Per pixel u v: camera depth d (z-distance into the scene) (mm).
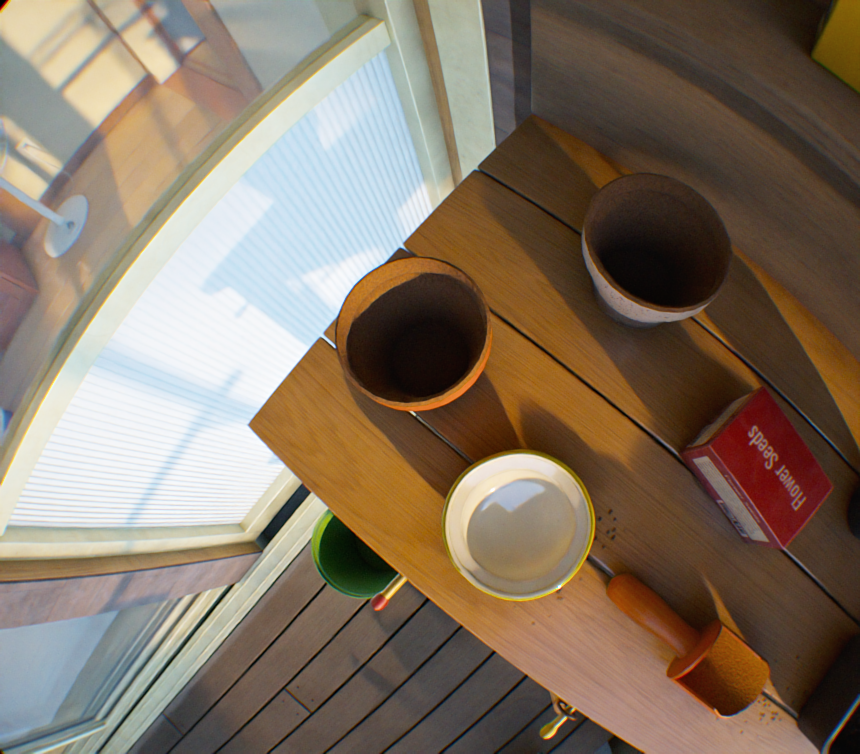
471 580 382
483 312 370
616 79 380
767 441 338
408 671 1134
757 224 398
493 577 384
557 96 461
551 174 498
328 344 490
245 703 1160
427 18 494
